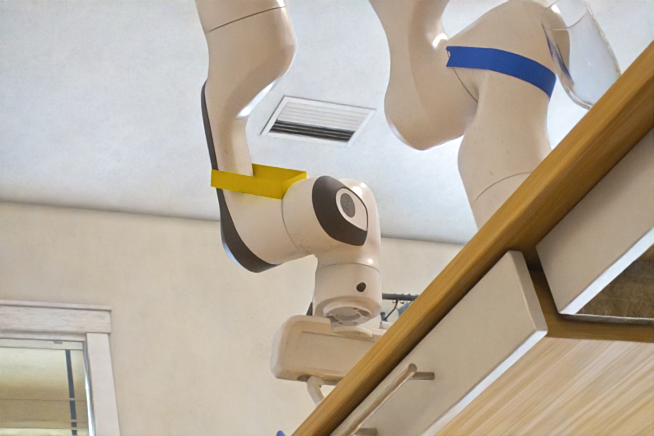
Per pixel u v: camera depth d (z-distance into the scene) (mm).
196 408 4110
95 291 4204
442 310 1203
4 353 3920
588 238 1064
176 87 3937
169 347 4206
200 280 4438
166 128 4102
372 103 4226
